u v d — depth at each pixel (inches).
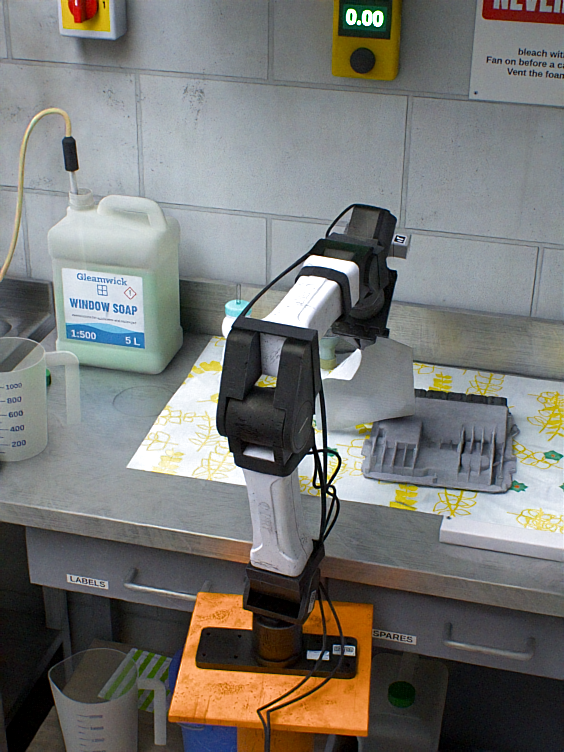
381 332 64.07
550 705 85.34
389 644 66.83
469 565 62.14
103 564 69.52
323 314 54.49
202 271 84.12
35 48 79.88
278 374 50.98
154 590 67.34
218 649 60.77
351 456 71.25
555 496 67.81
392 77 73.31
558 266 77.46
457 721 87.71
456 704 87.10
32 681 95.04
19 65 80.71
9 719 91.68
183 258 84.04
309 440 53.91
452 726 88.00
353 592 65.86
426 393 74.91
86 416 75.02
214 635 61.71
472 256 78.63
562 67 71.78
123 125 80.73
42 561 70.61
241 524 65.07
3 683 94.01
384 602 65.63
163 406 76.26
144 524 64.98
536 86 72.65
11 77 81.24
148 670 95.48
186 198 81.95
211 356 82.35
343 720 57.09
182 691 58.66
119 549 68.72
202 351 83.06
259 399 51.83
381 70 73.23
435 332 80.84
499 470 69.43
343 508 66.54
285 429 51.15
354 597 66.00
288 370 50.80
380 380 69.79
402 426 71.52
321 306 54.07
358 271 56.81
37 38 79.53
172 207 82.51
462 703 86.95
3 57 80.74
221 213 81.78
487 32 71.97
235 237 82.32
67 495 67.30
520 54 72.06
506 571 61.74
